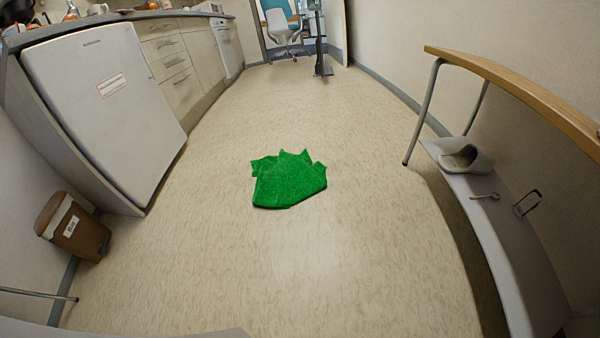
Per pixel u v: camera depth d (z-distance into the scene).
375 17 0.943
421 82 0.718
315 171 0.642
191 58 1.051
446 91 0.547
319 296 0.351
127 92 0.521
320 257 0.425
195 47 1.087
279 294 0.370
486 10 0.183
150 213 0.638
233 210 0.589
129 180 0.541
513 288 0.109
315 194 0.580
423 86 0.711
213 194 0.661
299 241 0.471
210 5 1.405
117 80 0.456
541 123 0.139
